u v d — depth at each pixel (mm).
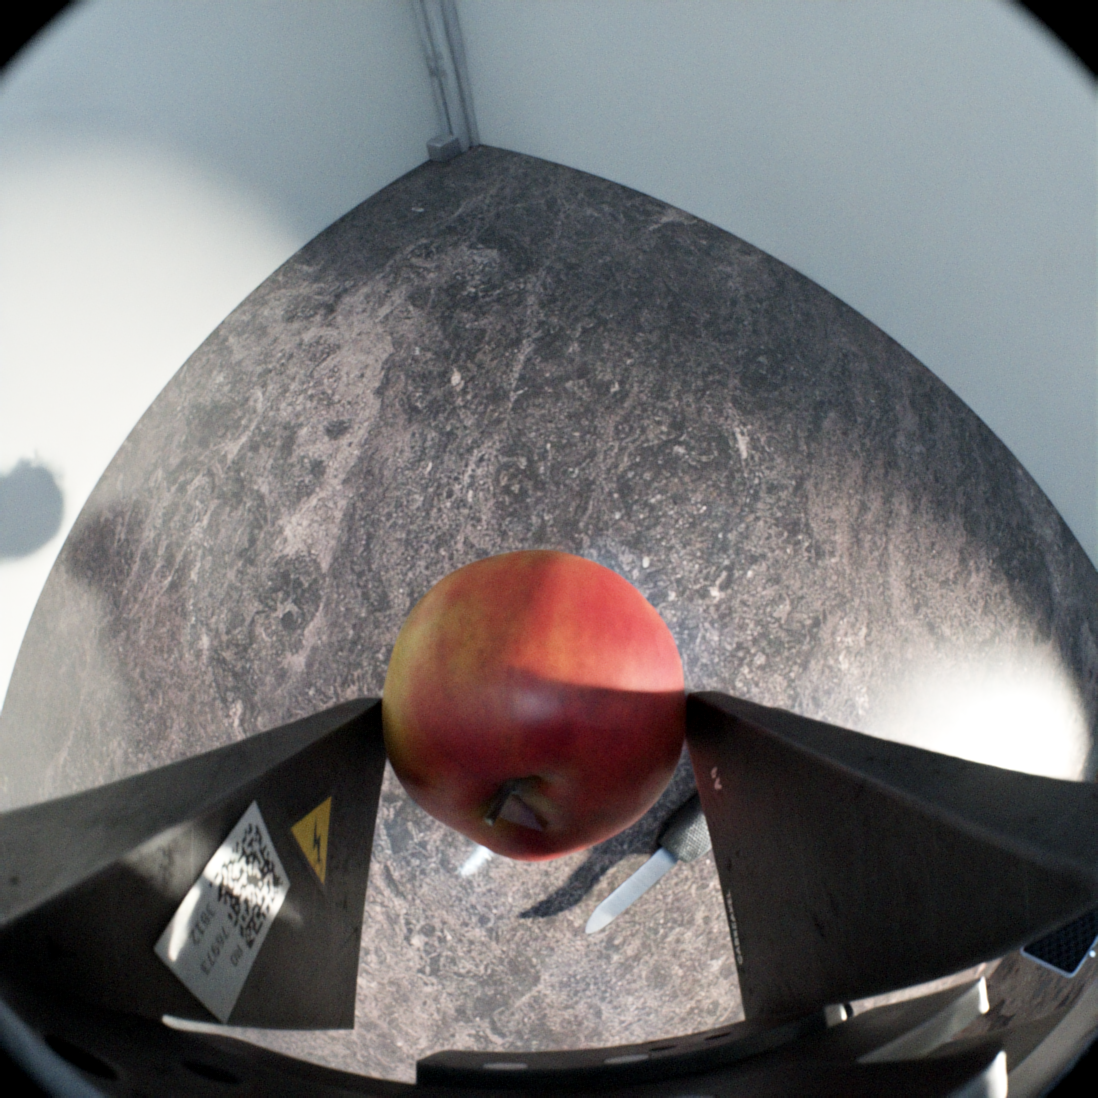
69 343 224
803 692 254
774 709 79
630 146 325
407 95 315
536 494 294
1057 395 202
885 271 269
